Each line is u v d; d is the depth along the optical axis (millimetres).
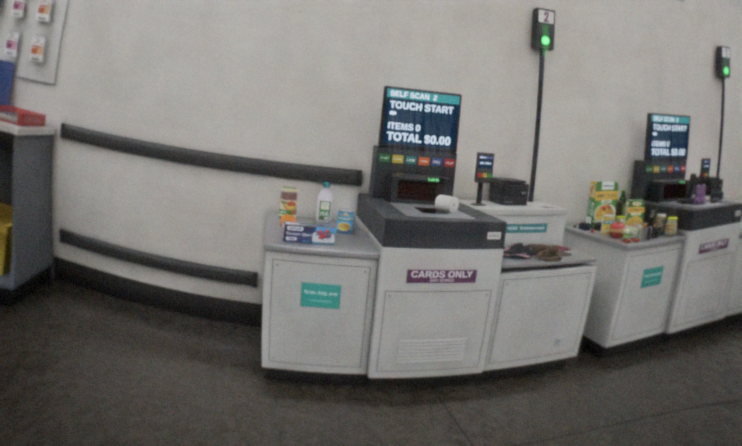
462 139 2737
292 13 2645
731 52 3314
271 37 2603
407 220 1895
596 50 3006
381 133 2479
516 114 2826
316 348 1768
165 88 2442
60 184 2213
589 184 2864
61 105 2286
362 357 1799
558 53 2942
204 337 2024
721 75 3143
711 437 1332
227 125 2486
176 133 2421
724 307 2181
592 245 2427
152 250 2286
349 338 1804
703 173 2781
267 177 2489
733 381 1657
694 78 3174
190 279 2306
